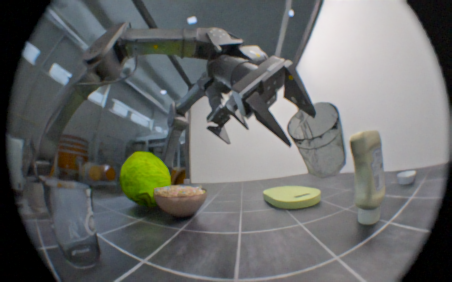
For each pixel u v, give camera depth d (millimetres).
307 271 66
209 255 123
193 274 83
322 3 353
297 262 86
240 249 135
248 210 304
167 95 11090
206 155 1097
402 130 168
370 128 347
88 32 2580
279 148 1039
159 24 4352
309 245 110
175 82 9442
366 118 366
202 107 1211
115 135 7241
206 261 109
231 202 398
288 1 434
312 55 704
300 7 3599
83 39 2397
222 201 418
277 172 995
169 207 227
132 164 292
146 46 186
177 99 12053
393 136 215
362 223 95
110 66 158
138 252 100
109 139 6640
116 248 89
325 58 575
